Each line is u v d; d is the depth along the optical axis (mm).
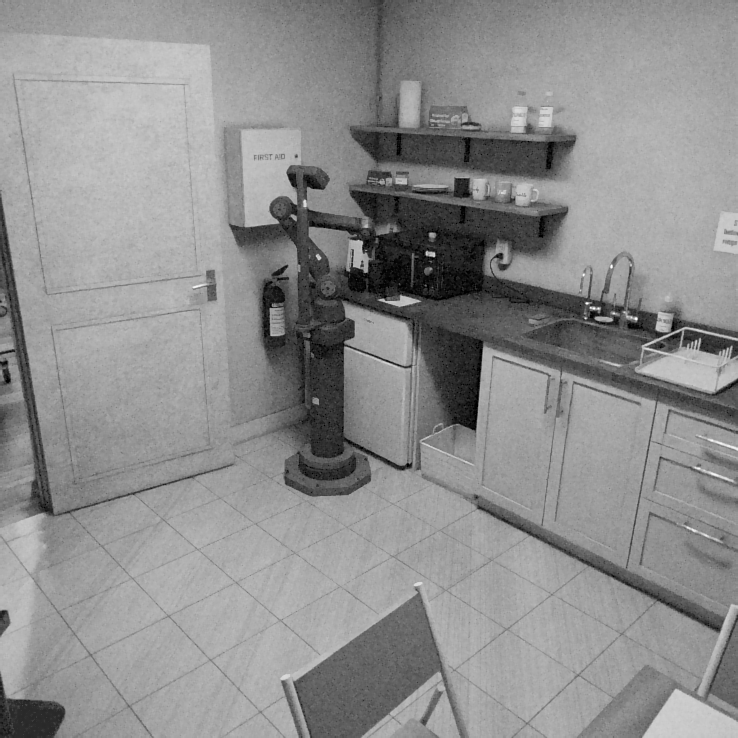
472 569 2976
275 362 4045
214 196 3263
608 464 2785
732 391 2480
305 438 4104
